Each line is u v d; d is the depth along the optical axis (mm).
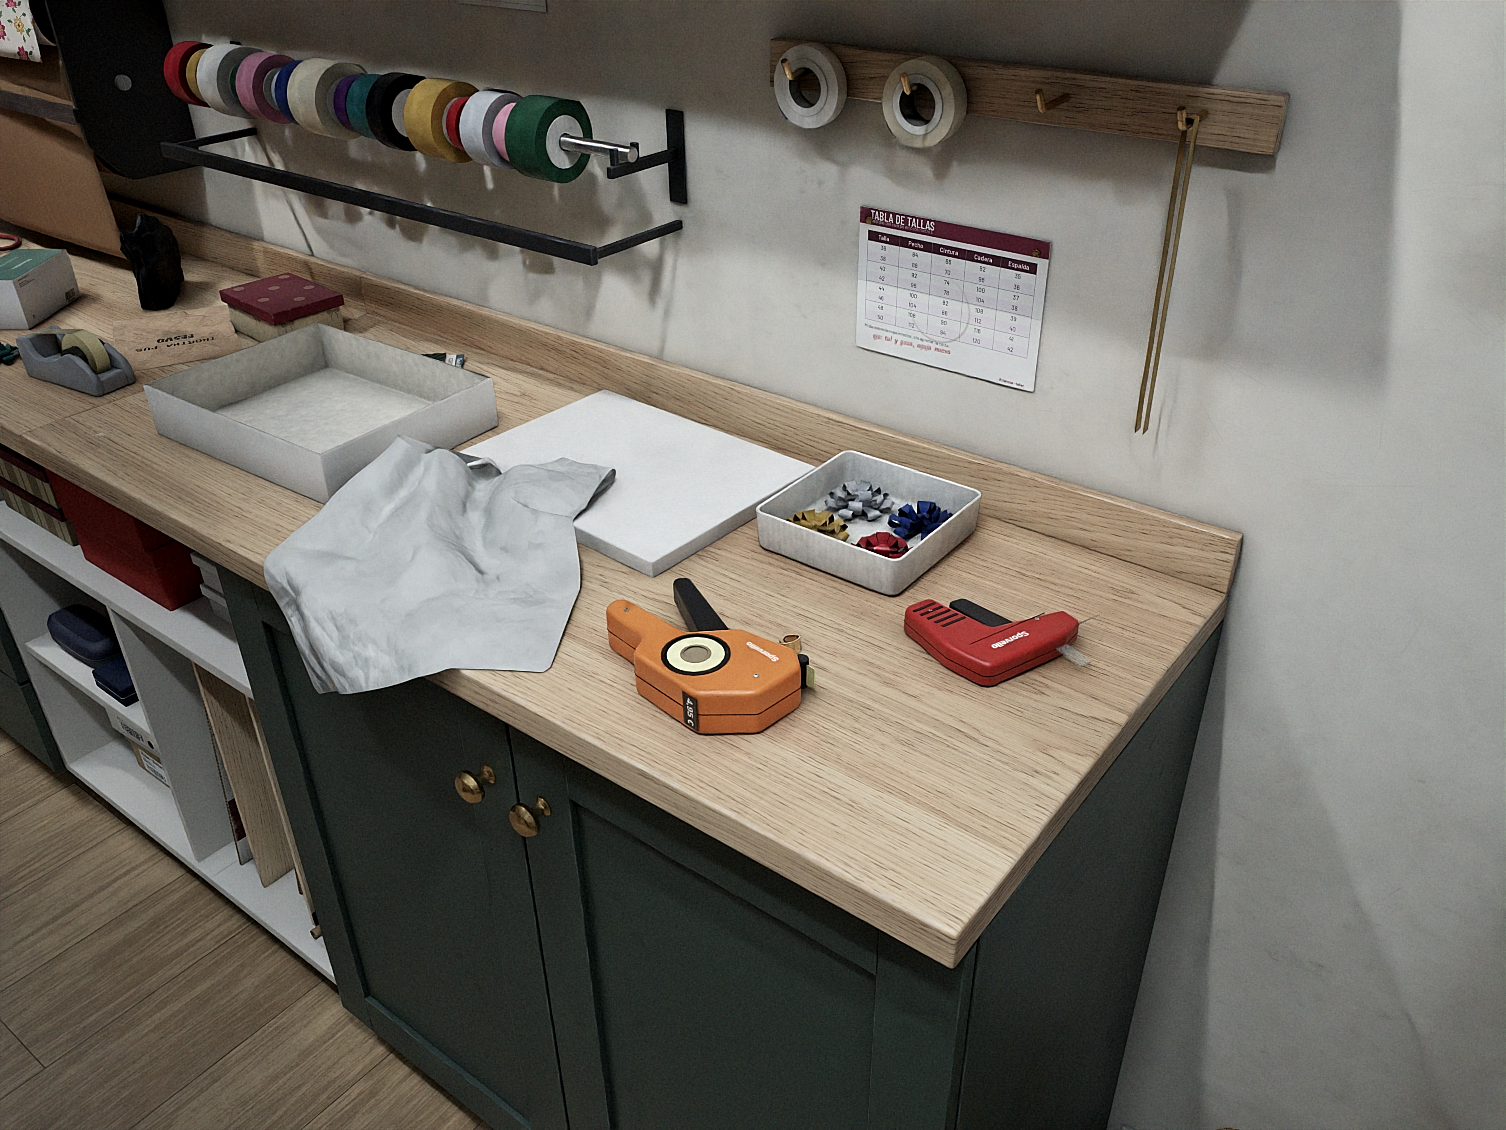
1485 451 974
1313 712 1166
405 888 1421
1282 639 1153
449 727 1164
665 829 1006
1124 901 1222
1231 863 1301
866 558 1141
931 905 827
